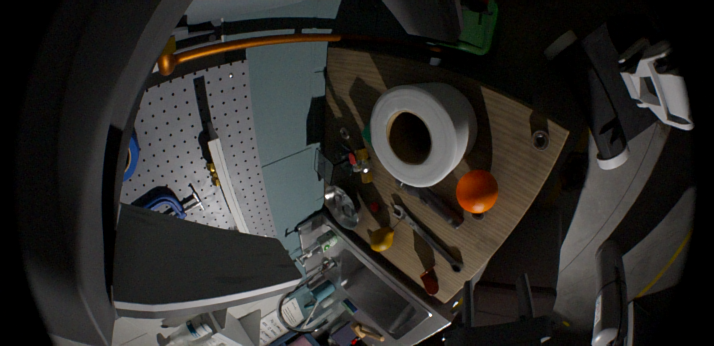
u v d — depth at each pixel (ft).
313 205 2.606
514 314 1.652
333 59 1.638
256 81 1.386
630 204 1.334
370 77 1.452
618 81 0.956
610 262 1.450
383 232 1.830
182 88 0.954
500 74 2.774
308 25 1.408
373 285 3.409
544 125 0.747
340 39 1.528
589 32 1.203
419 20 0.173
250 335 2.461
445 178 1.327
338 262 2.969
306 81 1.698
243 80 1.242
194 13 0.462
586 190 2.126
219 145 1.054
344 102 1.752
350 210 2.169
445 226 1.459
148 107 0.827
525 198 0.945
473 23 1.729
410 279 2.114
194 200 1.357
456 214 1.290
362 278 3.506
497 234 1.150
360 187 2.034
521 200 0.968
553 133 0.720
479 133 1.047
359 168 1.721
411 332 2.299
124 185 0.852
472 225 1.281
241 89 1.266
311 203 2.559
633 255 1.204
